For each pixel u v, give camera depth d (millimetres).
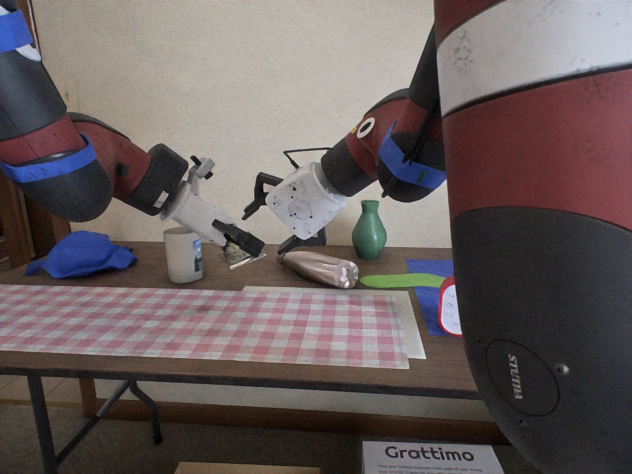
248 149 1364
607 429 149
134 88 1352
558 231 145
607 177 136
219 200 1417
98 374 698
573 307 146
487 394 191
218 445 1534
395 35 1236
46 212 3362
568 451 162
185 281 1061
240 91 1321
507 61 149
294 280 1082
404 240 1386
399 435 1559
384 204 1363
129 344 772
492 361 177
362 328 823
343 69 1274
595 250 140
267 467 1163
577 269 144
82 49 1339
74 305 942
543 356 156
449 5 170
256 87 1313
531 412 167
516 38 146
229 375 676
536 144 146
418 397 1526
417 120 427
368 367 694
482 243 169
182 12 1280
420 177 459
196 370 690
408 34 1232
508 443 1521
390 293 994
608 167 136
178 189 691
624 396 144
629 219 136
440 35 182
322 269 1015
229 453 1495
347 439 1556
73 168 452
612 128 135
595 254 140
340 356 726
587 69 136
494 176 159
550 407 159
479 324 180
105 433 1603
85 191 475
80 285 1062
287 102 1314
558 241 146
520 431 177
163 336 799
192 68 1318
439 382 654
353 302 943
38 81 407
